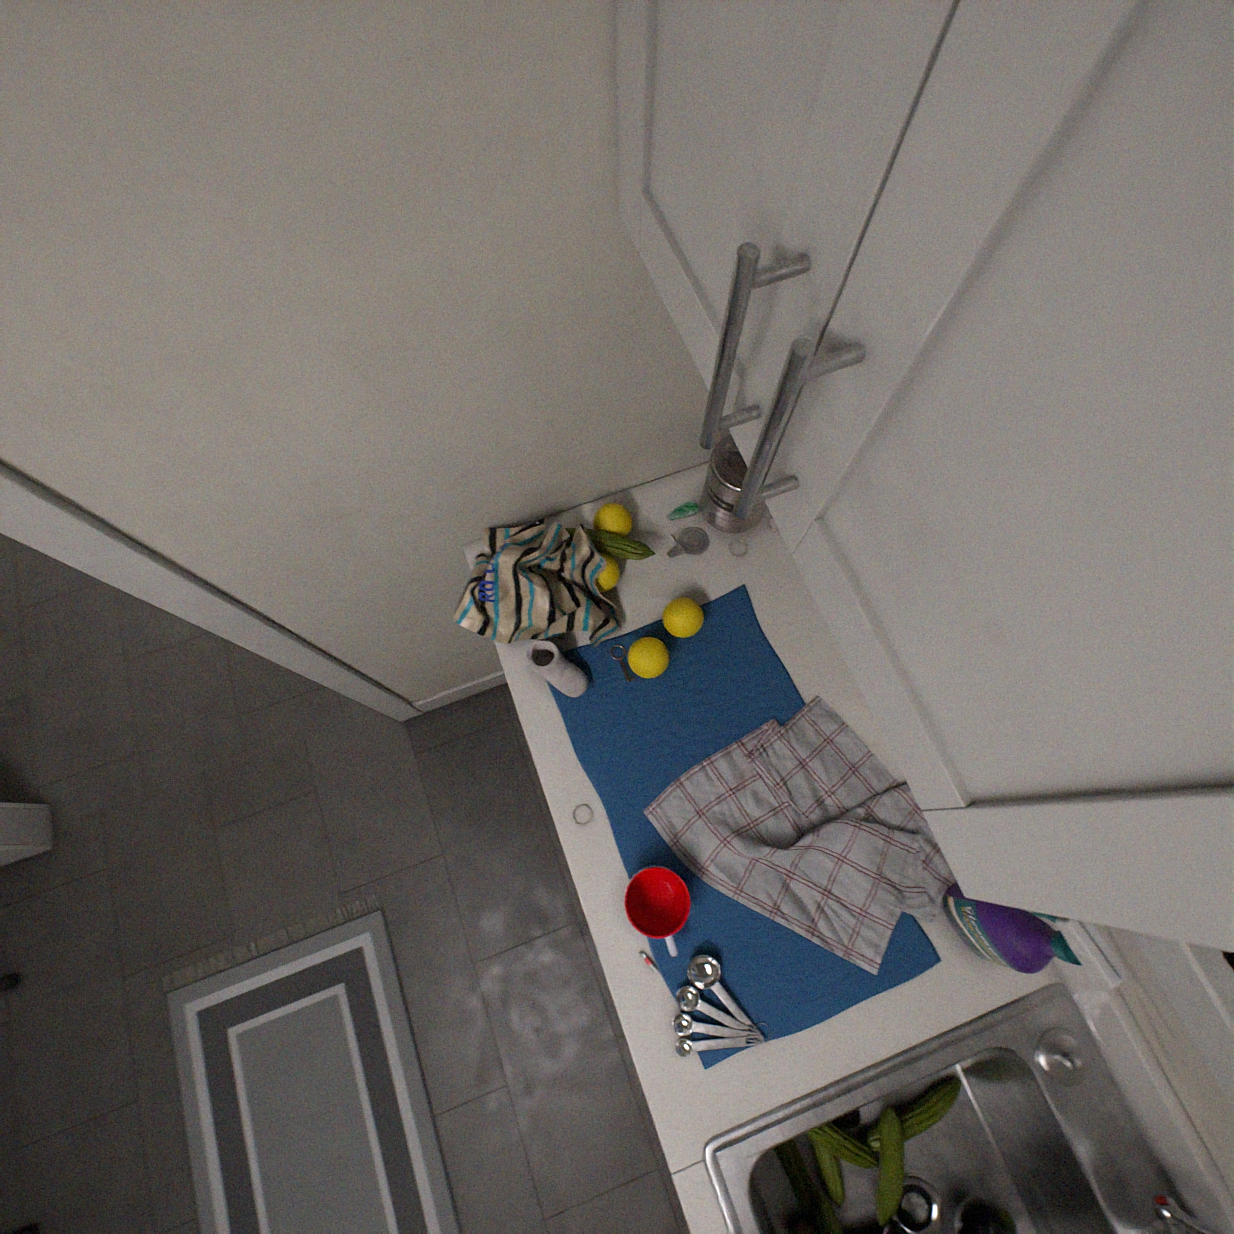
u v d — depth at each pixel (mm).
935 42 223
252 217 507
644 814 960
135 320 548
